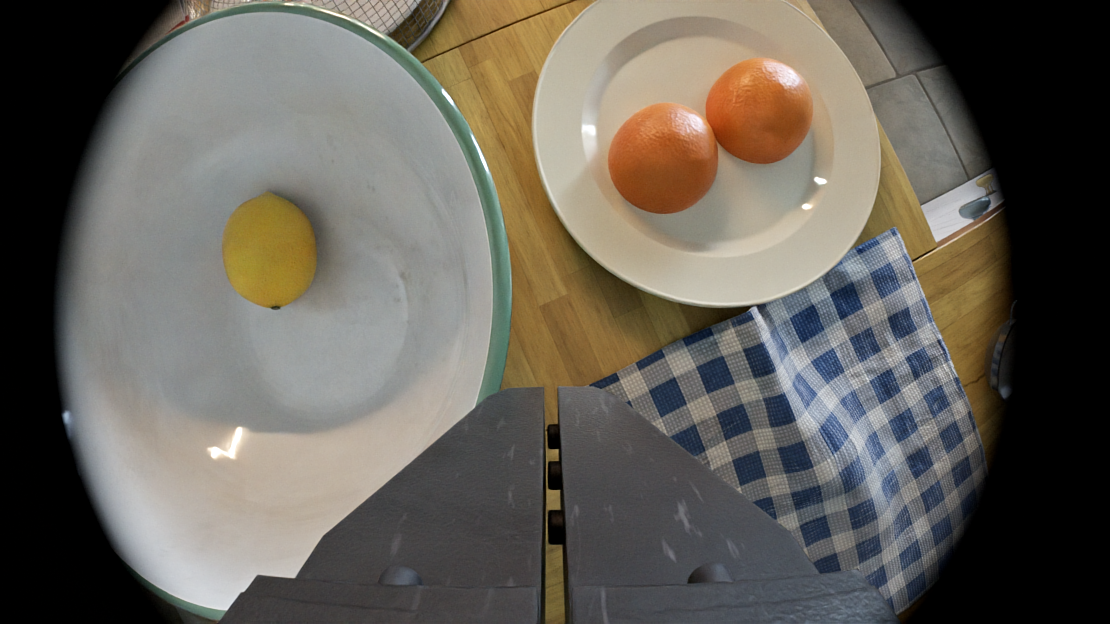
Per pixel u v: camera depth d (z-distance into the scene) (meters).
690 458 0.080
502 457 0.082
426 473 0.077
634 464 0.078
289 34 0.181
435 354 0.251
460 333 0.231
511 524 0.063
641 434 0.089
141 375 0.237
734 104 0.260
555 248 0.295
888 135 1.190
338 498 0.223
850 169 0.269
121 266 0.230
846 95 0.271
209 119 0.223
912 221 0.285
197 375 0.261
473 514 0.066
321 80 0.205
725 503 0.066
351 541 0.060
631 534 0.060
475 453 0.084
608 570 0.054
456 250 0.230
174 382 0.250
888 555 0.267
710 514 0.064
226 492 0.227
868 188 0.265
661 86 0.289
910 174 1.180
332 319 0.285
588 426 0.093
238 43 0.187
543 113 0.278
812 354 0.281
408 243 0.269
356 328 0.284
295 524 0.211
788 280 0.265
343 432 0.264
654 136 0.252
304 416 0.276
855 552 0.266
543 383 0.290
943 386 0.275
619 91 0.290
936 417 0.272
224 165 0.248
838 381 0.277
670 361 0.284
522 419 0.097
